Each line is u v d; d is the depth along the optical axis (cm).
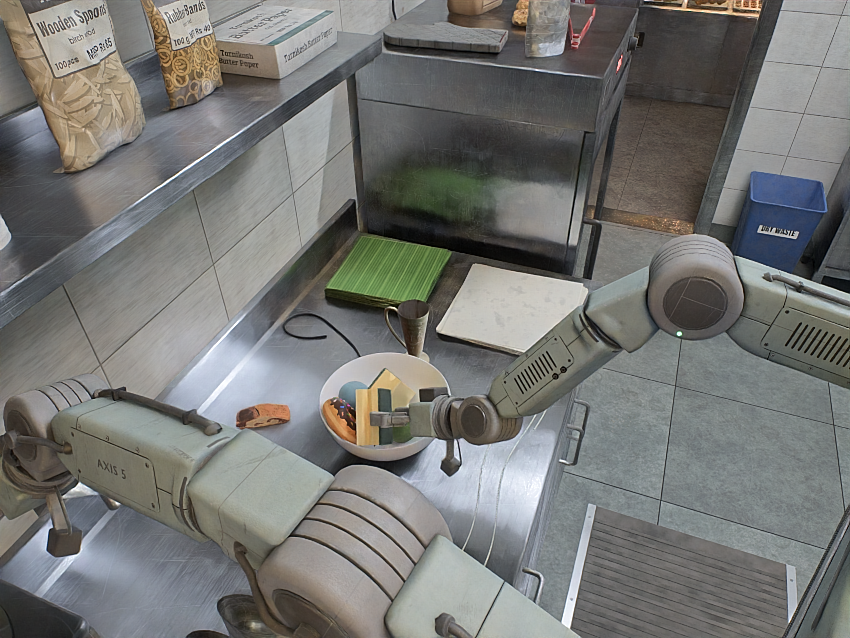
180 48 82.1
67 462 53.7
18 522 93.7
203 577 99.4
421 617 37.2
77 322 95.4
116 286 101.0
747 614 179.8
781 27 261.4
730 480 215.0
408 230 174.8
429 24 162.2
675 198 362.0
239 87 92.7
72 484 66.4
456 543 103.5
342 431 109.2
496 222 162.8
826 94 270.0
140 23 93.5
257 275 138.3
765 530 200.5
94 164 73.5
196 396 123.8
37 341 89.5
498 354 137.9
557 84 136.0
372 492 40.7
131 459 47.4
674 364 258.3
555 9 136.9
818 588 55.9
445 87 145.6
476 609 38.4
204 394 126.1
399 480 41.6
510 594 39.6
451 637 37.0
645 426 233.4
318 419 124.1
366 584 36.9
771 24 260.8
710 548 195.5
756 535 199.2
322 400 116.0
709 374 253.7
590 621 178.6
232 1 110.9
